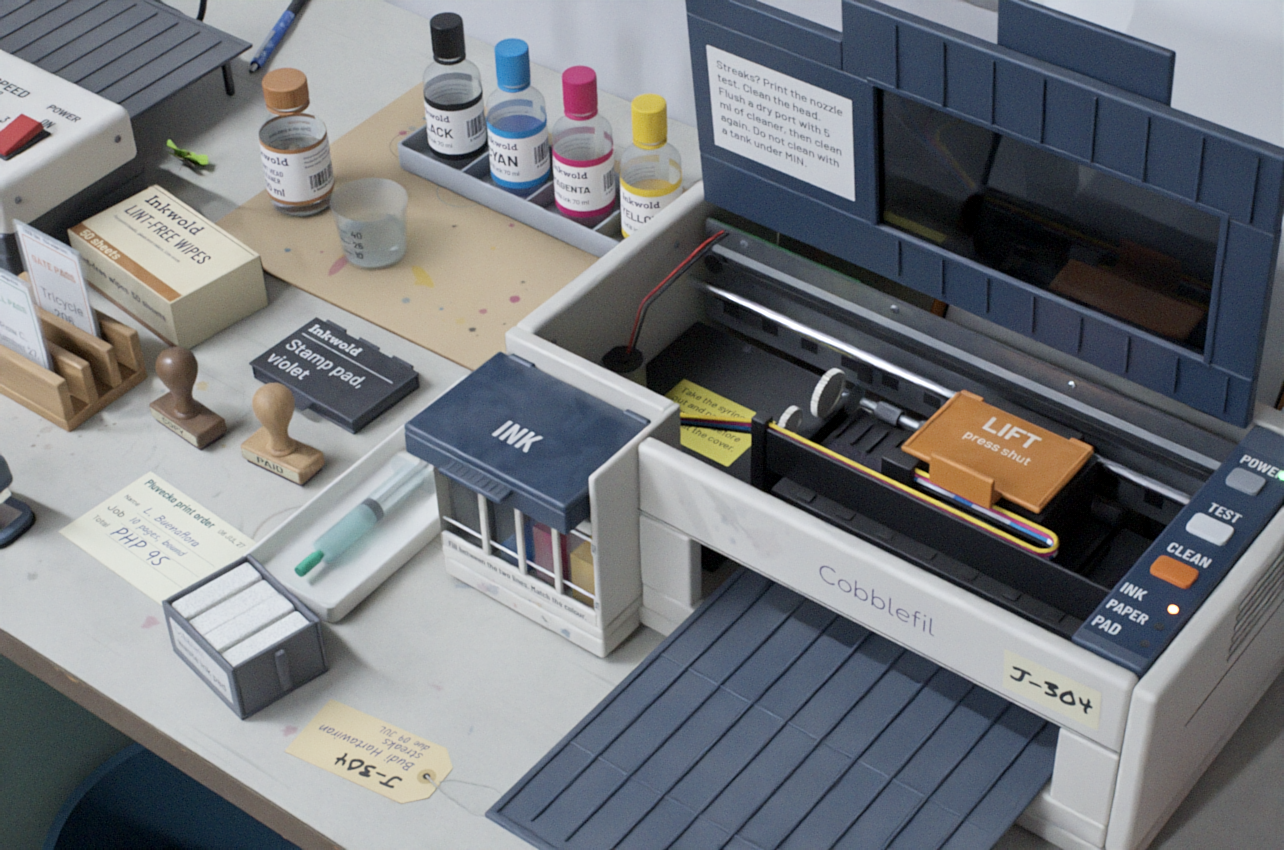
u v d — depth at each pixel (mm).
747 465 1379
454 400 1304
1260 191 1139
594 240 1614
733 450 1388
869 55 1249
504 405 1300
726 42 1315
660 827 1194
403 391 1512
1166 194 1178
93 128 1586
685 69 1724
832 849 1181
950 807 1201
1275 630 1262
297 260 1627
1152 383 1280
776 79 1308
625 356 1406
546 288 1599
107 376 1510
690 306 1473
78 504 1446
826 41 1262
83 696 1344
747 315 1457
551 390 1310
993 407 1328
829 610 1308
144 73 1736
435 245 1638
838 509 1317
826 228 1369
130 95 1711
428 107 1667
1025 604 1259
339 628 1363
